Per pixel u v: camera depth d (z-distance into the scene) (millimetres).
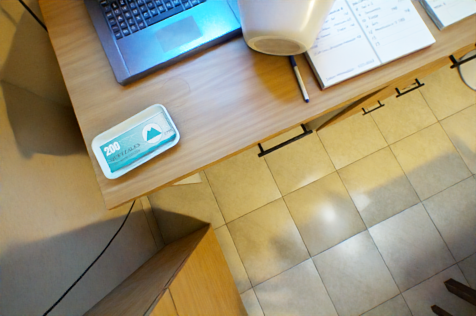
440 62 549
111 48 366
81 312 504
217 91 371
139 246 830
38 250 472
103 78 376
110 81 375
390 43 371
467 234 1030
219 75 377
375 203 1056
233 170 1086
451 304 978
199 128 360
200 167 350
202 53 384
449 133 1116
